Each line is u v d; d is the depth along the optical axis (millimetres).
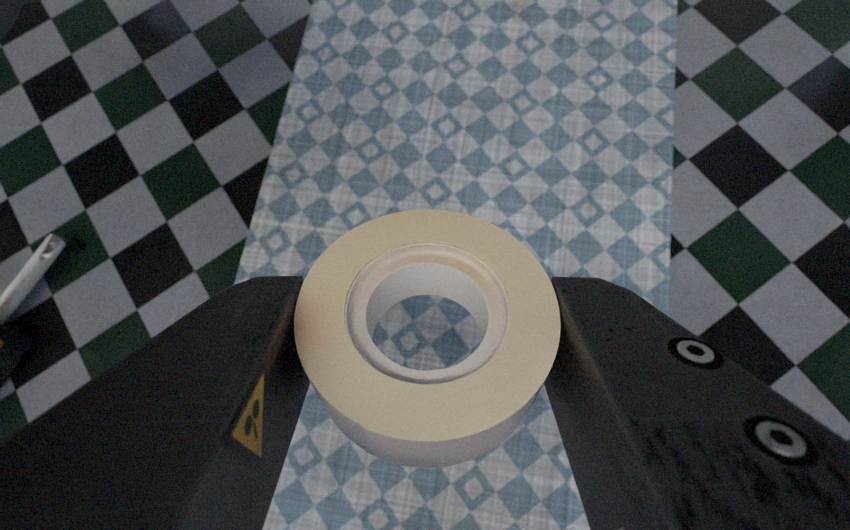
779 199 306
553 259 304
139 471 55
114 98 366
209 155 346
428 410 79
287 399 87
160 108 360
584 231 307
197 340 78
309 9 376
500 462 273
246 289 93
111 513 51
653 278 296
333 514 271
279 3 380
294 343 92
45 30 390
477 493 269
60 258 331
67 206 342
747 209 306
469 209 317
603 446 69
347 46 362
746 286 292
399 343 296
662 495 53
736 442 60
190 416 63
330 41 364
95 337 313
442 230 104
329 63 358
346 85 352
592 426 74
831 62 331
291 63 363
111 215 338
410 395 81
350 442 282
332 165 334
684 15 350
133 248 329
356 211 323
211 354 75
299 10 377
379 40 361
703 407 65
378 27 364
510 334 88
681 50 342
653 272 297
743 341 283
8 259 334
